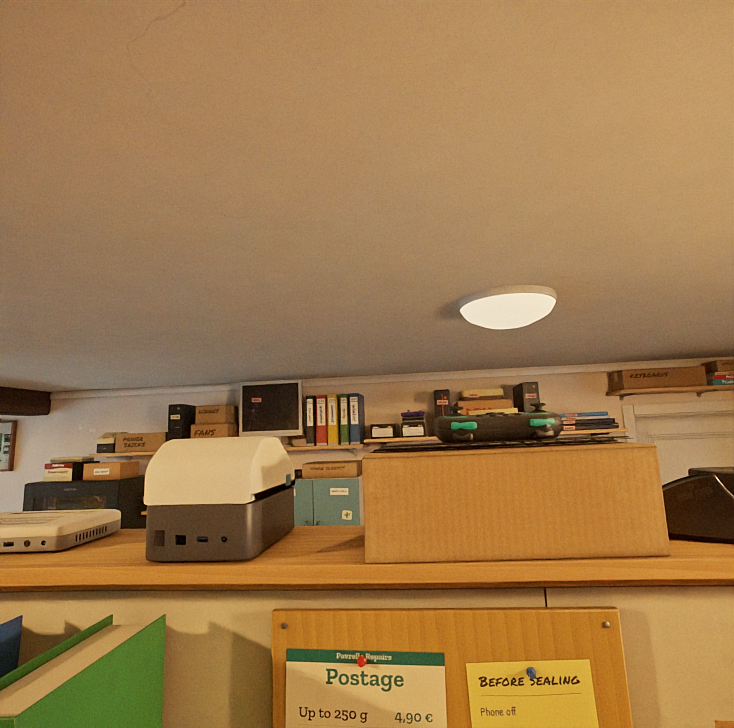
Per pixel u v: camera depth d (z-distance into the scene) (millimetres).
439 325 1776
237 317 1549
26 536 575
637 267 1206
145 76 519
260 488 529
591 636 478
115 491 2735
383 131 631
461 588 516
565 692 472
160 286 1214
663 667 481
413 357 2478
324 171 721
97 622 501
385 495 482
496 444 521
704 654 479
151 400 3266
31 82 522
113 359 2199
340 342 2020
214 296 1317
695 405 2868
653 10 461
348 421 2836
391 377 3091
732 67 539
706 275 1291
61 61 495
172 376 2823
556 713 470
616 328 1945
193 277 1159
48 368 2372
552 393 2987
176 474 512
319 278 1206
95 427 3279
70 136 614
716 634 481
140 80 524
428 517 475
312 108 581
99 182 724
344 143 654
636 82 555
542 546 461
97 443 2965
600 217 911
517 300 1330
